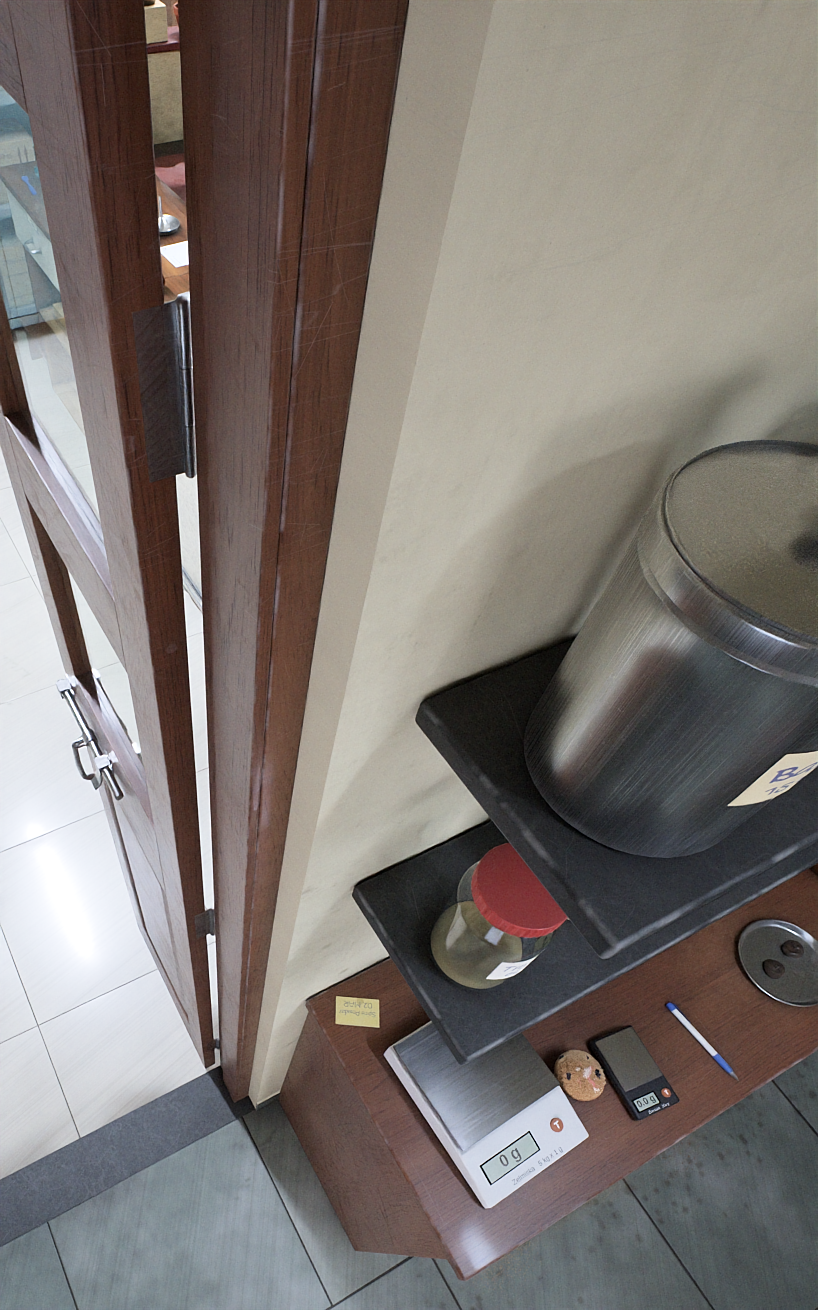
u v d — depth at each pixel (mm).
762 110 281
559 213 276
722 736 364
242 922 872
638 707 385
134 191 342
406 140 260
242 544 420
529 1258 1853
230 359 345
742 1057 1141
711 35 249
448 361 307
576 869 464
